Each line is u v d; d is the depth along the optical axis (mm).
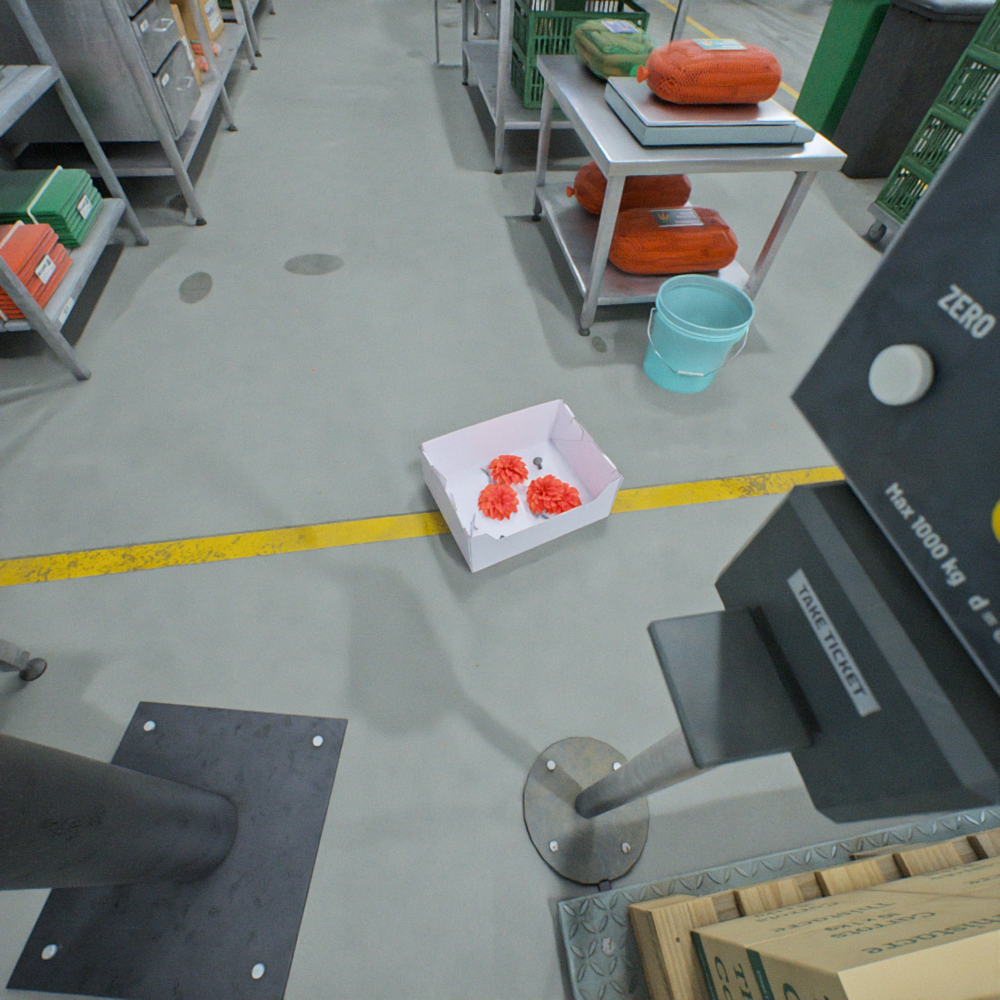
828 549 248
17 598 1259
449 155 2901
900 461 224
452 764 1087
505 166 2849
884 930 575
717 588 346
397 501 1480
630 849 1003
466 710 1152
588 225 2168
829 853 986
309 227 2365
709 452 1648
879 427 232
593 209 2159
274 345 1862
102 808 630
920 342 209
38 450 1531
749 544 306
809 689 268
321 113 3182
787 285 2256
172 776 1040
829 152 1565
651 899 933
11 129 1997
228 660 1193
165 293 2018
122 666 1175
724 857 1012
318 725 1109
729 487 1567
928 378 203
